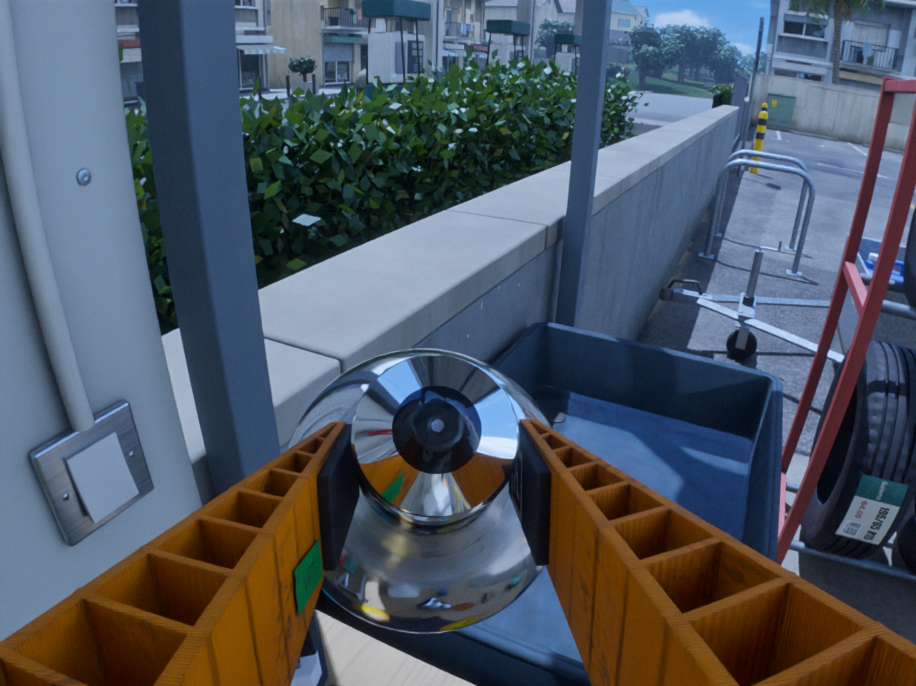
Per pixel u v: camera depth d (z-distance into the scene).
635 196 2.220
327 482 0.083
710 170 5.591
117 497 0.409
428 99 1.940
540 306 1.424
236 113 0.399
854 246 1.562
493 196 1.561
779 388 1.085
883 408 1.324
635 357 1.248
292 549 0.067
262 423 0.510
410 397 0.086
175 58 0.348
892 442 1.288
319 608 0.812
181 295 0.441
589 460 0.087
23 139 0.287
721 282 4.070
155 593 0.053
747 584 0.051
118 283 0.393
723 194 5.058
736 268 4.384
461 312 1.023
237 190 0.421
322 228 1.619
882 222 6.483
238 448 0.490
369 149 1.809
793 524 1.507
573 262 1.395
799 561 1.725
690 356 1.199
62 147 0.327
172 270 0.434
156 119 0.378
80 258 0.360
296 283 0.941
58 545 0.384
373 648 0.470
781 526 1.692
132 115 1.158
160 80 0.362
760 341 3.203
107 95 0.345
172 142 0.379
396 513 0.088
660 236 3.127
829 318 1.677
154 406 0.448
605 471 0.082
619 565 0.053
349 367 0.739
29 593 0.364
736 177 8.456
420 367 0.090
